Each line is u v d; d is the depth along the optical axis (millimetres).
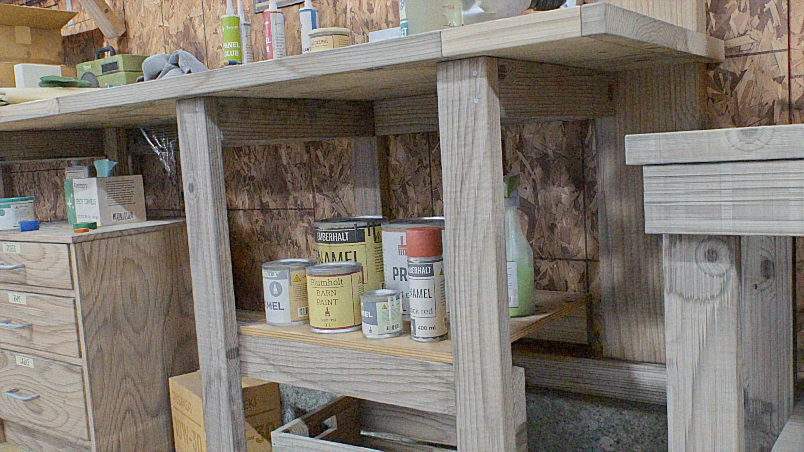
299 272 1512
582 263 1664
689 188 913
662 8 1440
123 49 2569
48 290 1863
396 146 1929
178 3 2370
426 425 1685
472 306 1156
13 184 3128
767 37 1393
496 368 1143
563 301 1590
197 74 1416
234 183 2315
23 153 2254
